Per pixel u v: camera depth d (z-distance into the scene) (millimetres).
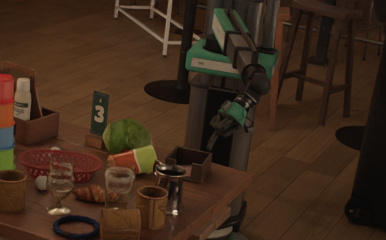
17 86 2915
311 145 5486
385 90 4166
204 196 2702
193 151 2888
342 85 5955
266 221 4357
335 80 6998
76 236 2332
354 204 4493
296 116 6006
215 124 2746
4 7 8077
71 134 3075
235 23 3302
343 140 5604
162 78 6499
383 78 4158
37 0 8516
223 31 3311
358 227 4415
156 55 7094
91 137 2974
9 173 2481
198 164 2770
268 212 4461
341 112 6210
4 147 2504
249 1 3684
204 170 2800
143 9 8680
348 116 6113
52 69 6394
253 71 2819
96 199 2554
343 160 5299
